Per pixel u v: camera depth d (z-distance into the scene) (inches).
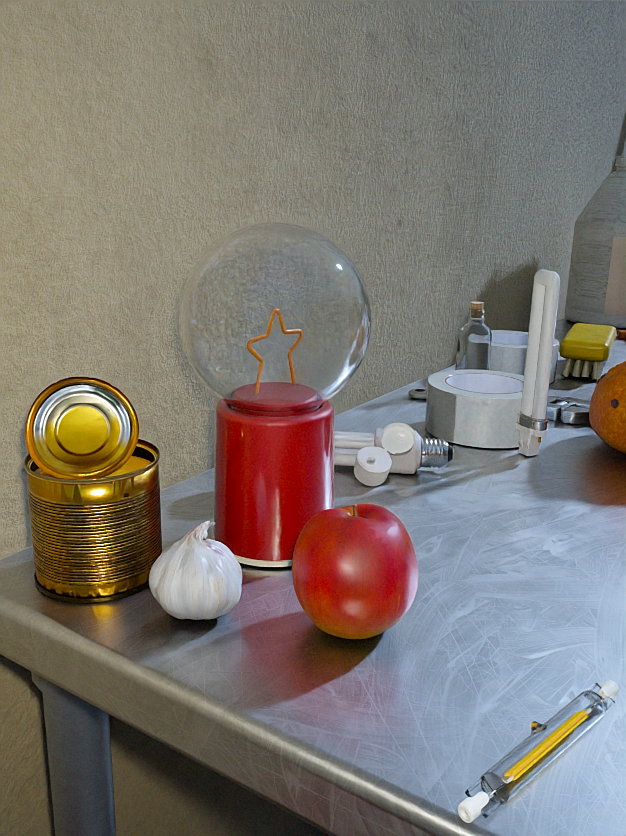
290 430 18.64
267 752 13.71
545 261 55.15
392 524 16.27
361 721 14.06
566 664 15.85
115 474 18.54
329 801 13.12
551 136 51.60
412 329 39.54
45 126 19.97
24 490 21.44
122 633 16.60
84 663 16.28
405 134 35.43
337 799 13.00
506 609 17.85
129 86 21.97
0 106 18.85
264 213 28.00
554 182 53.74
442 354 43.19
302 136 29.06
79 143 20.92
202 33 23.93
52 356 21.42
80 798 20.33
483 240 45.15
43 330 21.03
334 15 29.37
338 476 25.64
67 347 21.79
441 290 41.60
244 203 26.99
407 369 39.88
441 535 21.52
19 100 19.24
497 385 31.48
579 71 53.97
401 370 39.33
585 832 11.75
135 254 23.27
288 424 18.59
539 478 25.83
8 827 23.11
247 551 19.51
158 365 24.90
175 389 25.76
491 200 45.09
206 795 31.52
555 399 33.19
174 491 24.13
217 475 19.83
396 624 17.15
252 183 27.15
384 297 36.51
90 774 20.25
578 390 36.99
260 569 19.44
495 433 28.35
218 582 16.49
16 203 19.68
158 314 24.50
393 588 15.66
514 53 44.08
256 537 19.33
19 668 22.40
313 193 30.29
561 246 57.60
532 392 27.47
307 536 16.25
